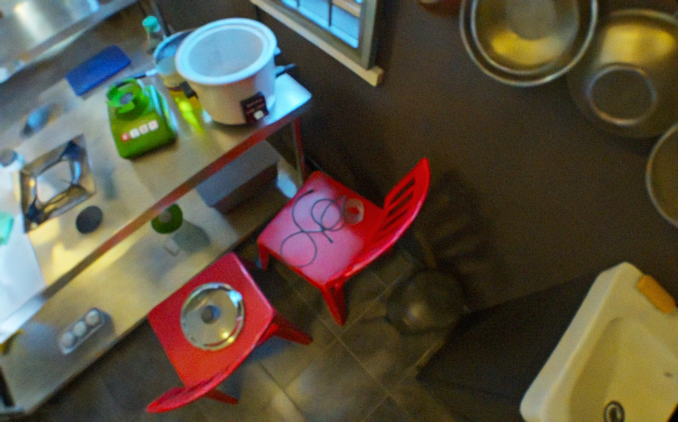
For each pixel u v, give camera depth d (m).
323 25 0.845
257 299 1.069
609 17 0.357
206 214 1.458
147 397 1.261
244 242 1.608
